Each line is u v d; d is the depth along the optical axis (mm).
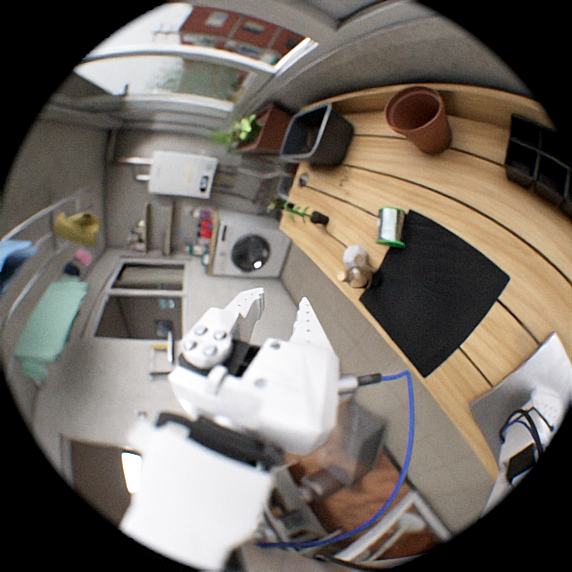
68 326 377
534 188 70
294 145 493
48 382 309
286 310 1940
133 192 1483
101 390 576
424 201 245
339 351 1463
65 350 557
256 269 2142
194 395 54
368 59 146
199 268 2027
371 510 713
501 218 134
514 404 80
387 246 317
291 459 2008
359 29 84
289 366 66
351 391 73
